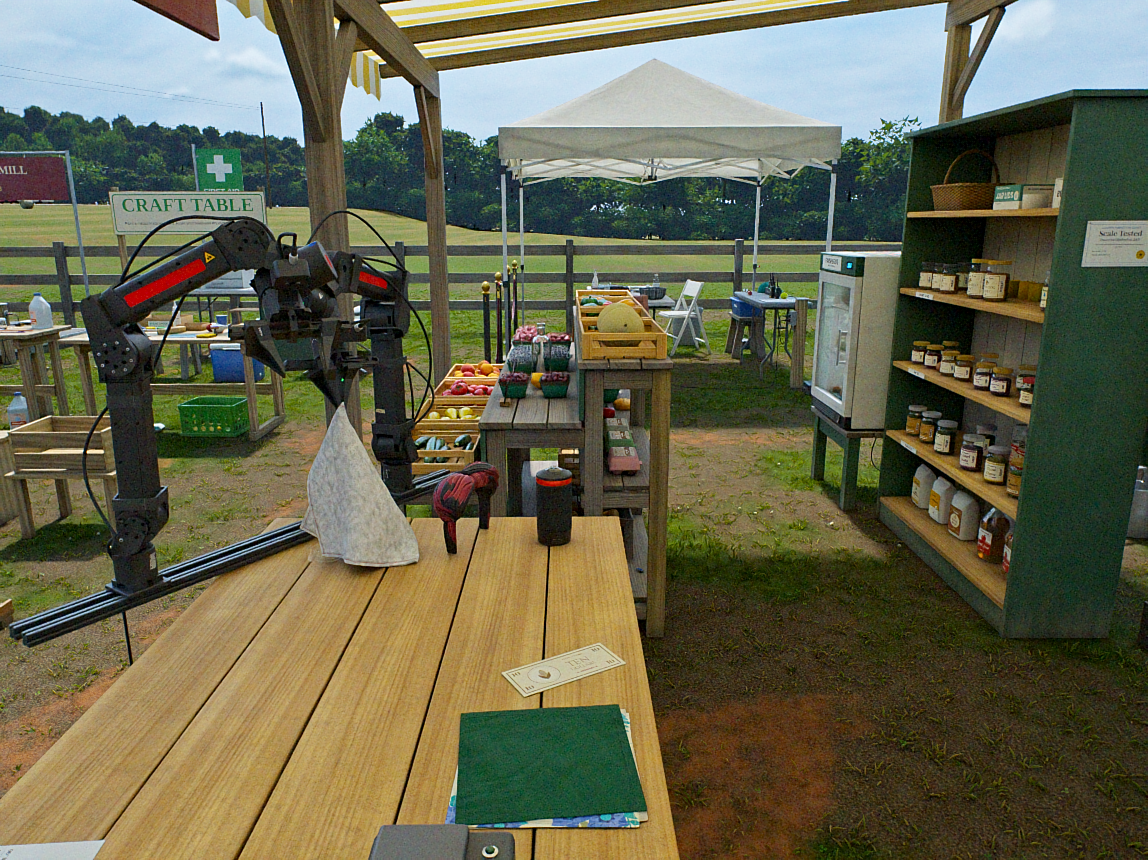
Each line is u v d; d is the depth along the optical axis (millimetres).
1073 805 2087
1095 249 2580
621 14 3673
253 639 1193
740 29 4331
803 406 6592
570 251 10754
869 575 3445
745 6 4040
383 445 1697
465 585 1357
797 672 2706
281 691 1050
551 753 921
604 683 1066
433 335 4619
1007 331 3558
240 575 1399
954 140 3652
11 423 5830
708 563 3570
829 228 6712
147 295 1186
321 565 1436
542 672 1091
